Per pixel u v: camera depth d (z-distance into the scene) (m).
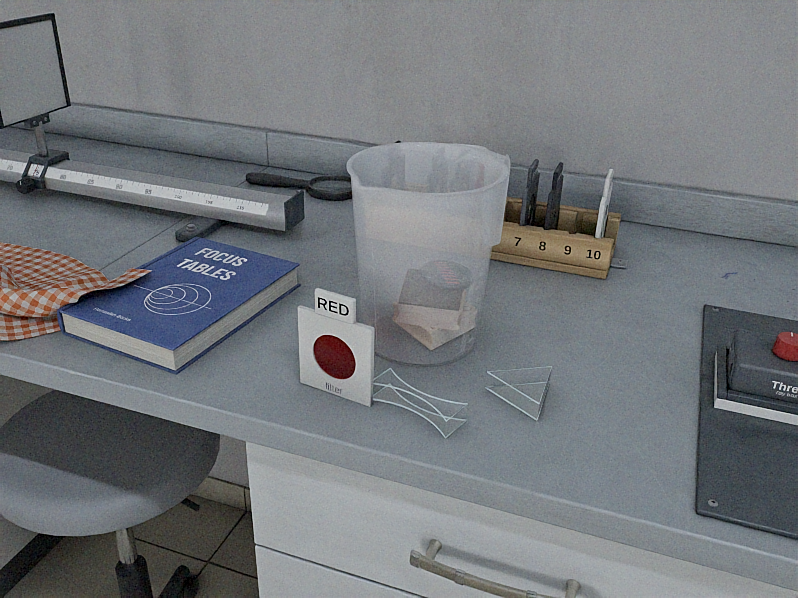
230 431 0.717
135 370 0.763
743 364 0.708
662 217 1.115
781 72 1.005
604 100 1.098
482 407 0.725
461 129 1.191
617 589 0.666
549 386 0.758
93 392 0.761
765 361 0.712
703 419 0.708
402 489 0.701
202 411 0.718
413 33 1.150
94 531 1.012
